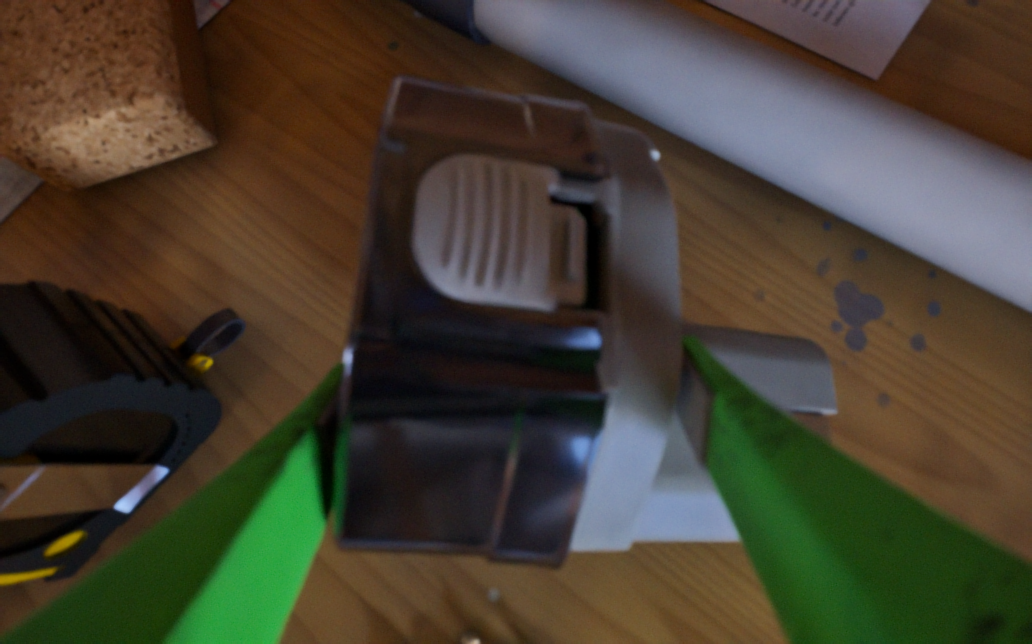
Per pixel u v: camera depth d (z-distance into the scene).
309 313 0.172
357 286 0.070
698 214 0.172
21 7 0.181
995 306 0.155
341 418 0.071
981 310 0.155
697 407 0.084
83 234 0.188
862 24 0.187
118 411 0.126
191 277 0.180
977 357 0.151
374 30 0.206
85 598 0.053
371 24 0.207
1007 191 0.128
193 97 0.183
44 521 0.131
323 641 0.142
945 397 0.149
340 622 0.144
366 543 0.079
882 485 0.057
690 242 0.169
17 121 0.166
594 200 0.083
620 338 0.080
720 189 0.174
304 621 0.144
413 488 0.076
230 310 0.162
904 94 0.179
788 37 0.188
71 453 0.123
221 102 0.202
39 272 0.185
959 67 0.180
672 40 0.149
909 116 0.135
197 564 0.056
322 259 0.178
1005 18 0.185
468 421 0.074
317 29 0.209
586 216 0.097
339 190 0.185
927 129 0.134
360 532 0.078
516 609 0.141
